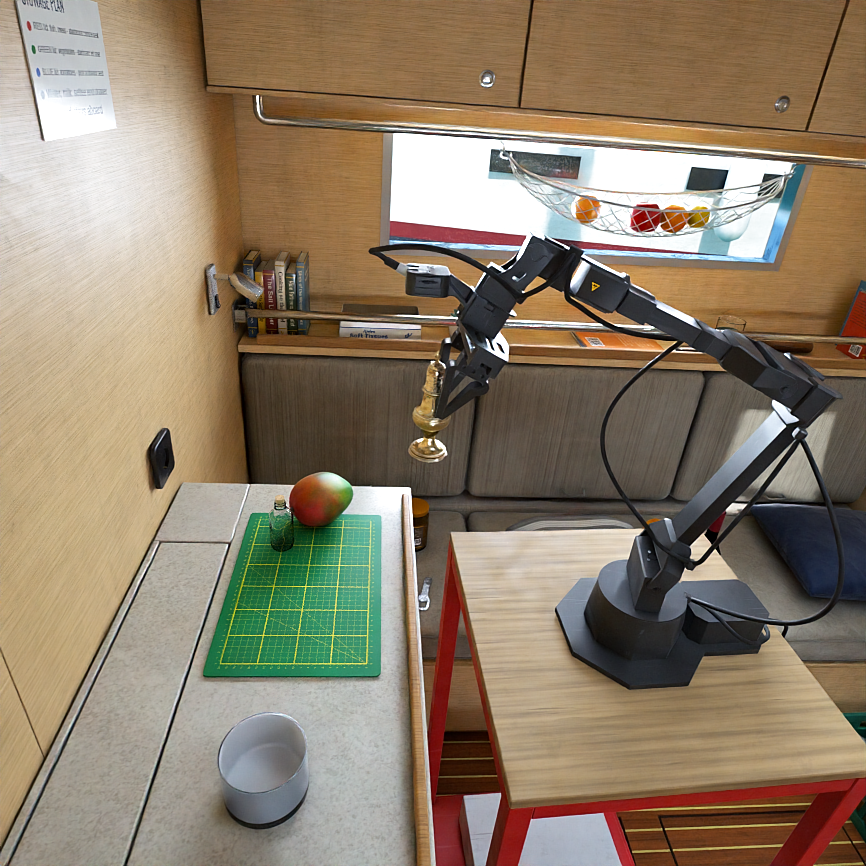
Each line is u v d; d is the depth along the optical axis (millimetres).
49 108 683
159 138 1035
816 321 2026
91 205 798
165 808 674
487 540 1069
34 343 674
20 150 635
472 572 996
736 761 737
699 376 1779
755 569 1774
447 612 1139
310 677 835
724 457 1910
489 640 876
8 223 619
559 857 1276
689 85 1335
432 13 1243
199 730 757
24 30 629
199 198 1277
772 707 807
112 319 874
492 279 661
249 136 1578
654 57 1305
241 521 1114
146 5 956
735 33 1291
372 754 746
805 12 1278
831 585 1622
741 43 1301
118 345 897
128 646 859
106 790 686
